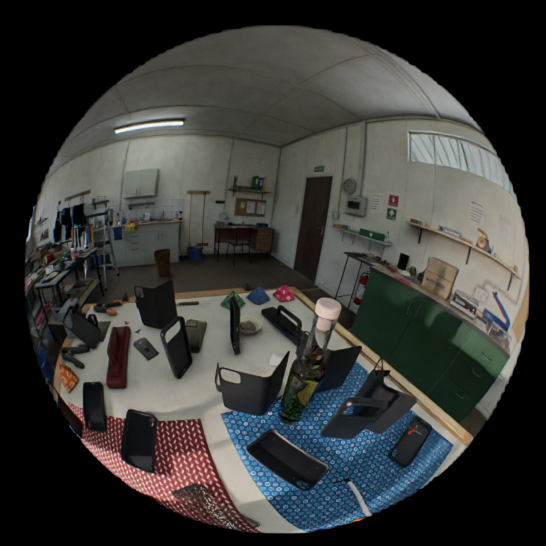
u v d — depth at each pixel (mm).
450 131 749
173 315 570
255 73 1053
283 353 525
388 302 1511
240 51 590
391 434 252
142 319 502
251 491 148
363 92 1104
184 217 3789
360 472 176
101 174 2226
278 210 4474
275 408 345
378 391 263
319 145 2846
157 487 81
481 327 670
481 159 538
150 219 3211
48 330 749
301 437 277
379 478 145
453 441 126
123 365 320
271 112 2152
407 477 109
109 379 259
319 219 3200
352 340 598
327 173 2818
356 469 186
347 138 2239
